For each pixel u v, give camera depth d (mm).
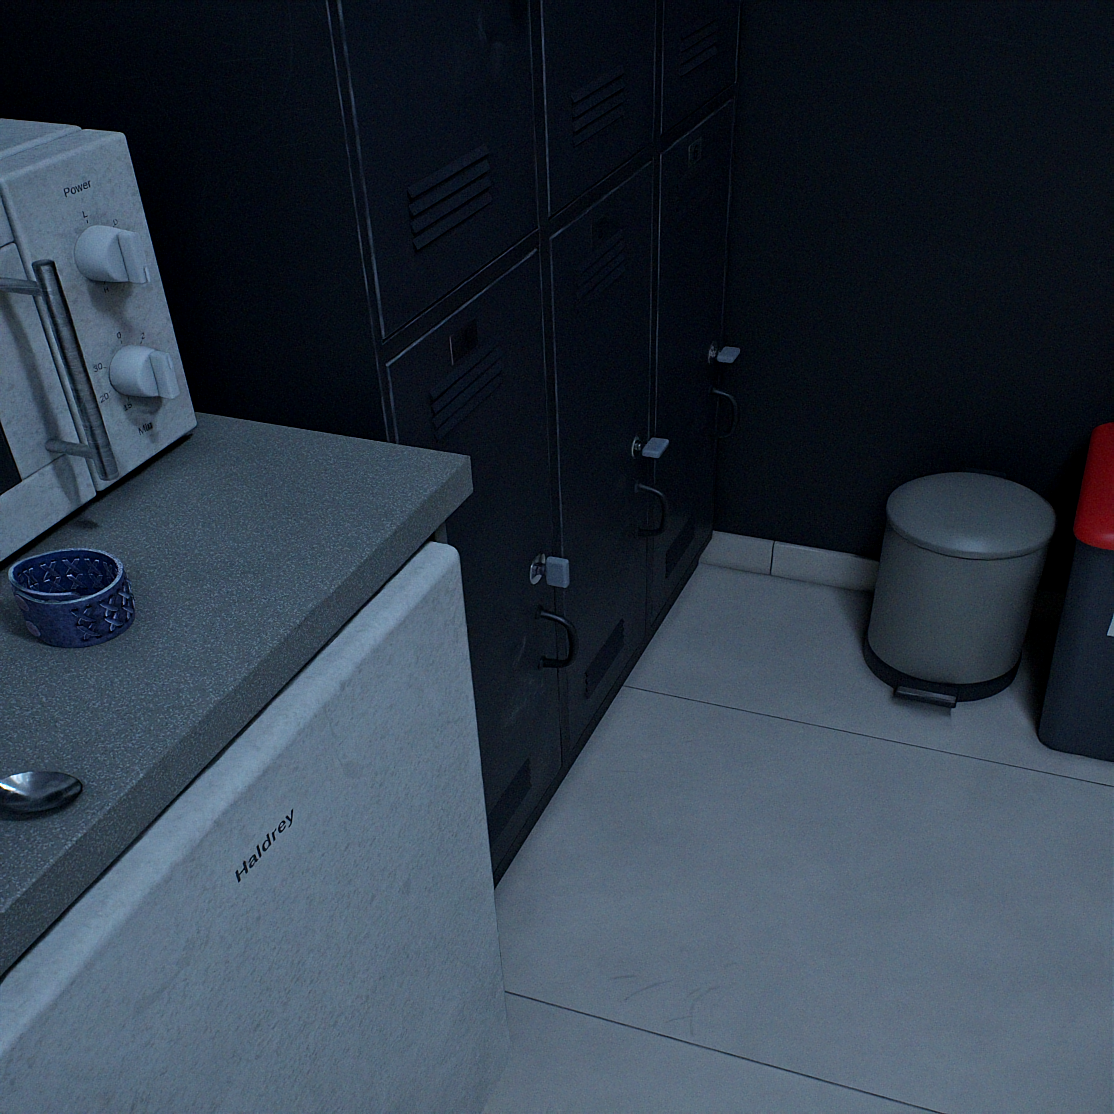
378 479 937
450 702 1005
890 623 1950
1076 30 1596
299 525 884
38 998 620
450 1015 1181
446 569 940
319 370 1042
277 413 1086
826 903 1644
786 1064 1448
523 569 1428
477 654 1360
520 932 1607
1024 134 1691
